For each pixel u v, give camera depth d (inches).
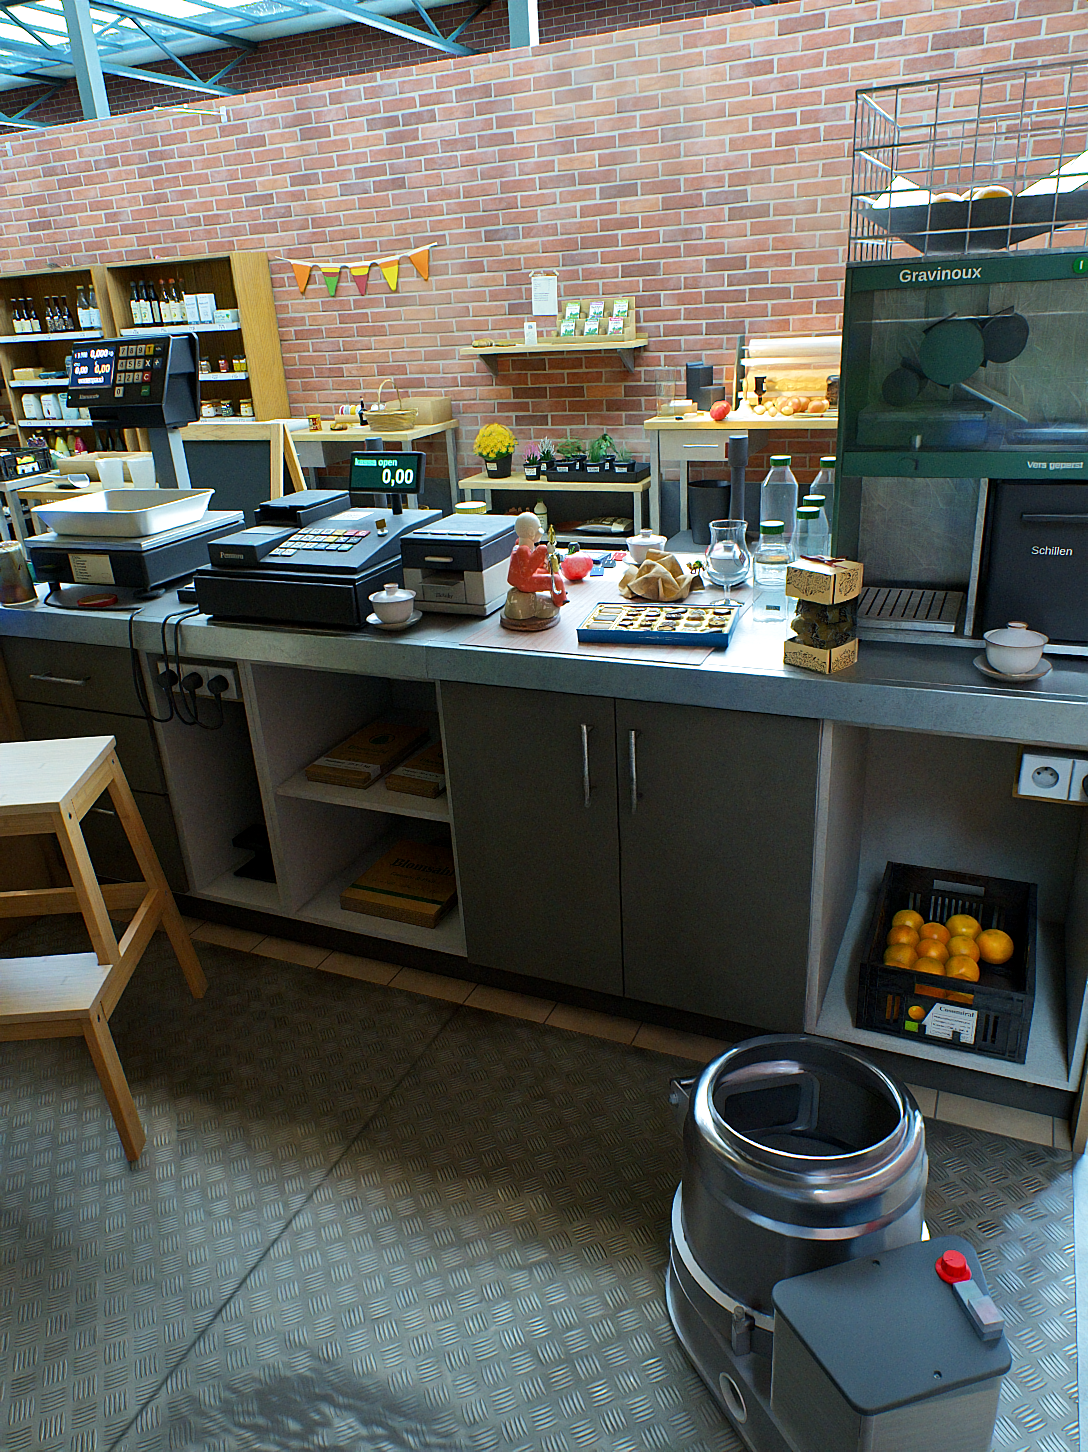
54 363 285.15
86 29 248.56
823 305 202.11
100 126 252.60
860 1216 52.21
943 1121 76.38
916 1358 46.24
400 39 437.68
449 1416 58.43
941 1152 73.72
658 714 74.23
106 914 78.81
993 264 60.48
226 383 264.52
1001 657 64.18
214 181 245.59
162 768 98.90
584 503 238.03
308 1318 64.62
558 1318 63.60
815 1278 50.50
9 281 275.87
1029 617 67.82
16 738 104.07
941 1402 45.60
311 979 97.14
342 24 444.19
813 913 76.09
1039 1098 76.01
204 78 480.31
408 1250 68.81
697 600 85.61
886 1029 78.09
